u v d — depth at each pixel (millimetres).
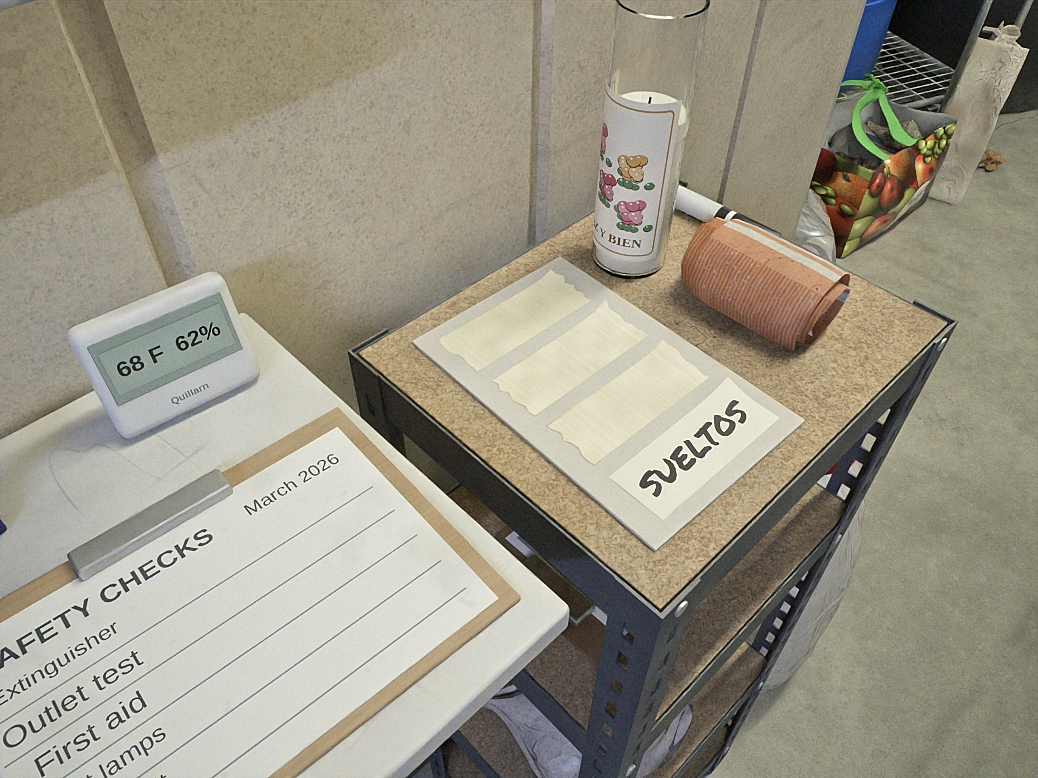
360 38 490
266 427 466
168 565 400
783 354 595
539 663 685
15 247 413
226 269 511
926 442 1730
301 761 339
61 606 385
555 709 669
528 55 598
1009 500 1630
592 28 632
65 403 482
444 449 559
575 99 664
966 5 2506
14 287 424
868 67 2362
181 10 408
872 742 1308
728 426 543
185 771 335
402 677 363
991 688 1369
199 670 364
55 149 402
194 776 334
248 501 426
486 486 539
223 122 457
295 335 584
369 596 389
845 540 1092
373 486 433
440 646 373
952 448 1720
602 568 476
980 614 1461
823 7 872
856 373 582
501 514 544
